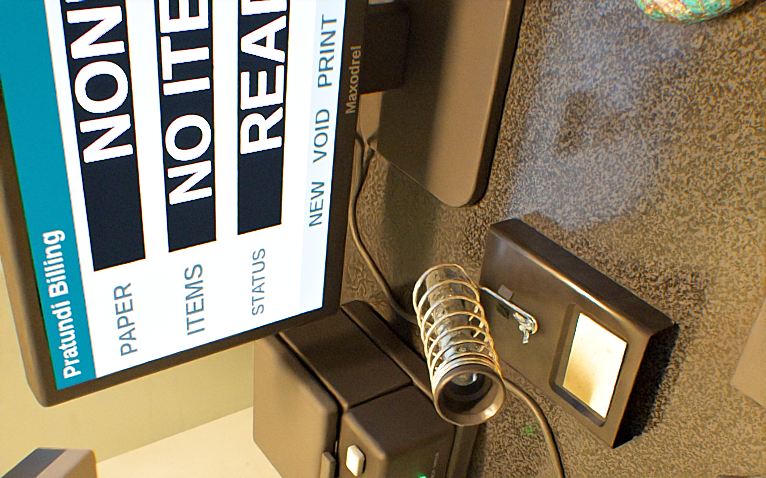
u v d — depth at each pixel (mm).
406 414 710
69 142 487
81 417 810
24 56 443
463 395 551
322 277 677
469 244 671
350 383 731
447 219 684
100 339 584
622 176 527
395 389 737
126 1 458
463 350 587
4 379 733
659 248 522
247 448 900
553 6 528
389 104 674
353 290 842
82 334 573
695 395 535
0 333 704
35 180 488
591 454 633
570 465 657
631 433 592
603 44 506
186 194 555
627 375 541
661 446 573
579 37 519
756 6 423
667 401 556
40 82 456
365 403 717
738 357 500
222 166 559
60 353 571
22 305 535
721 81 452
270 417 795
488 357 534
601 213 551
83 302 558
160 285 587
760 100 437
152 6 468
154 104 504
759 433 504
